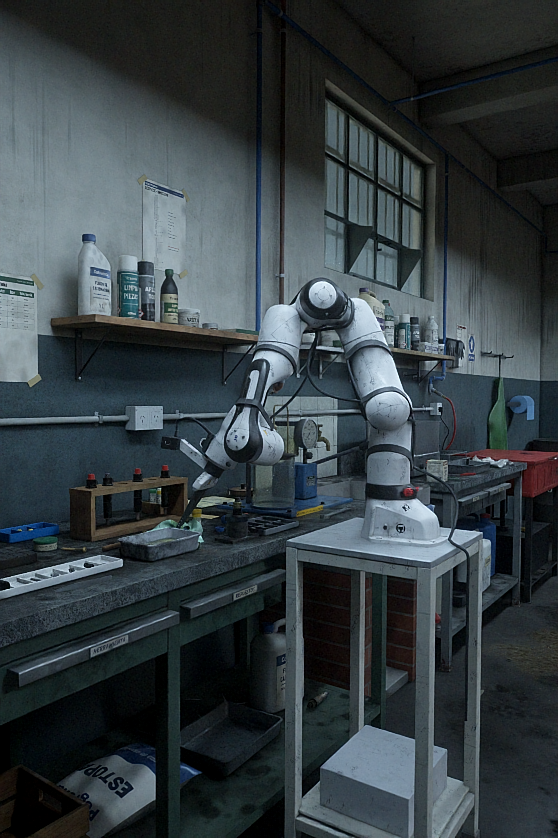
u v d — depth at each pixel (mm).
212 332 2234
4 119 1807
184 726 2154
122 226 2159
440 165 4384
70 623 1198
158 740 1459
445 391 4558
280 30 2818
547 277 6625
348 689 2588
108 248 2114
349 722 1995
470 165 4859
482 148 5070
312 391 3142
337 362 3330
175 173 2353
